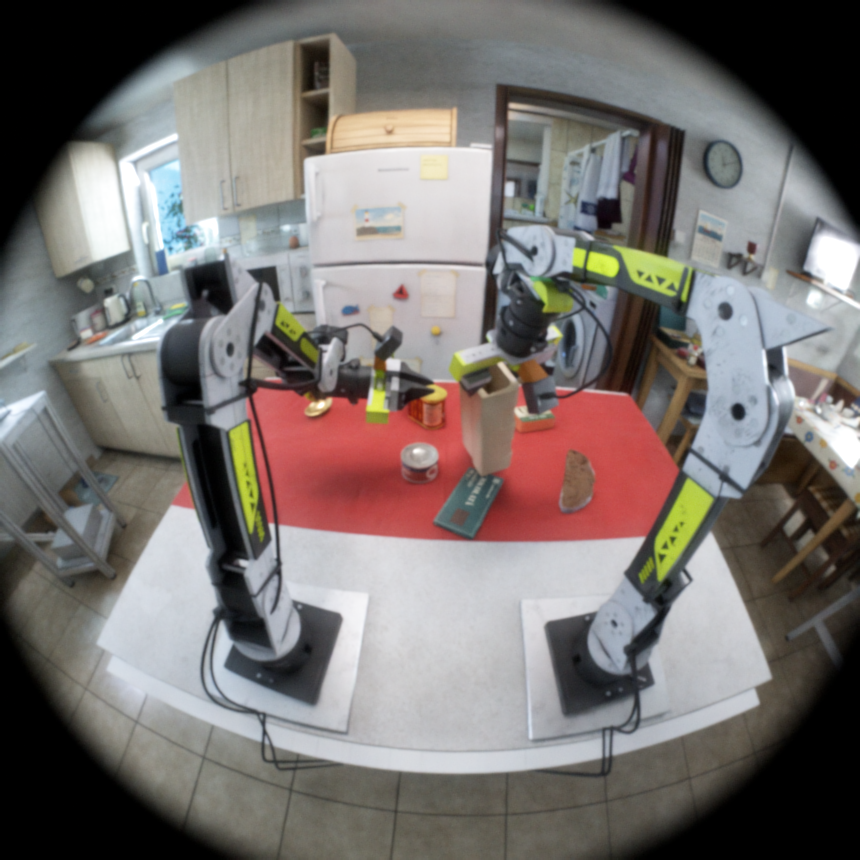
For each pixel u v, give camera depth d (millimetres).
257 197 1038
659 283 191
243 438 267
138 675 302
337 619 419
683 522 213
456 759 288
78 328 1373
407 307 1032
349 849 474
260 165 951
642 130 990
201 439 275
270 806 544
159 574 451
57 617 822
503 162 1158
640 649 294
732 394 158
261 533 299
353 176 776
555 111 1611
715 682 309
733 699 280
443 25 688
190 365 212
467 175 764
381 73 907
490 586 495
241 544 324
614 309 1661
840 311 1164
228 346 240
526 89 893
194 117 766
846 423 953
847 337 1248
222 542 309
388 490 653
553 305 341
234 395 255
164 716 687
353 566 518
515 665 390
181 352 208
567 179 1922
